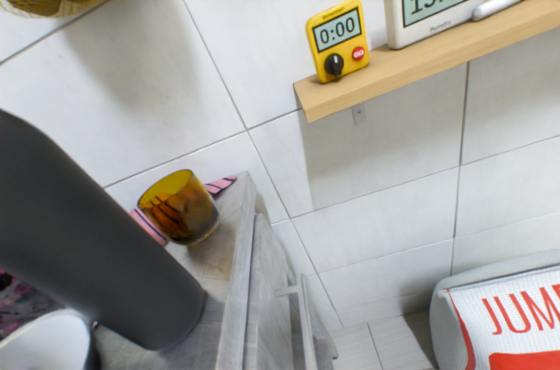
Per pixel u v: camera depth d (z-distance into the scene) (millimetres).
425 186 546
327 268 718
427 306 870
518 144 489
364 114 439
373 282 769
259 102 425
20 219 123
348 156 494
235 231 306
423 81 412
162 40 366
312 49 301
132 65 385
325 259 692
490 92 426
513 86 421
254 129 454
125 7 342
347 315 892
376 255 688
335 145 479
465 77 410
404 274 749
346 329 936
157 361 206
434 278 767
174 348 209
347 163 504
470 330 458
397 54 306
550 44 384
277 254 401
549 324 420
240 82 404
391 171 519
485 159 508
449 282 521
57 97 410
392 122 454
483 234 649
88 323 176
